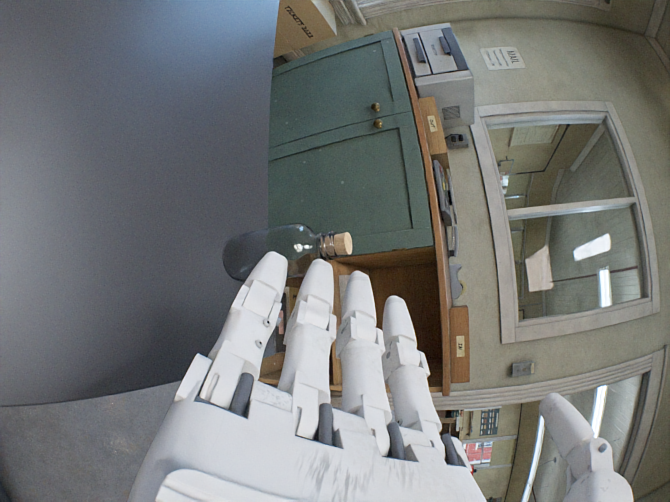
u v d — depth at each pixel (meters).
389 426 0.069
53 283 0.100
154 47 0.158
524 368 1.114
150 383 0.149
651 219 0.895
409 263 1.337
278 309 0.093
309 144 1.149
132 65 0.143
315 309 0.104
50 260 0.099
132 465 0.602
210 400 0.054
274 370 1.260
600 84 1.042
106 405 0.602
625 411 1.884
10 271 0.074
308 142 1.152
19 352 0.072
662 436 0.596
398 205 0.985
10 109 0.063
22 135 0.076
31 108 0.077
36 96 0.078
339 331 0.115
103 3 0.099
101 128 0.129
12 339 0.070
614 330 0.957
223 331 0.076
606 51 0.988
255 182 0.281
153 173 0.171
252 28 0.282
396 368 0.102
